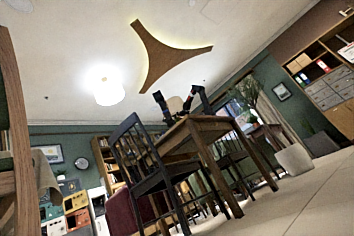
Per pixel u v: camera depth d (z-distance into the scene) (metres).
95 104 4.596
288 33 5.064
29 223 0.493
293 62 4.602
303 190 1.194
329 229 0.540
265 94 5.377
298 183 1.599
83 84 3.928
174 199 1.203
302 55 4.494
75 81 3.783
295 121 4.915
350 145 4.315
